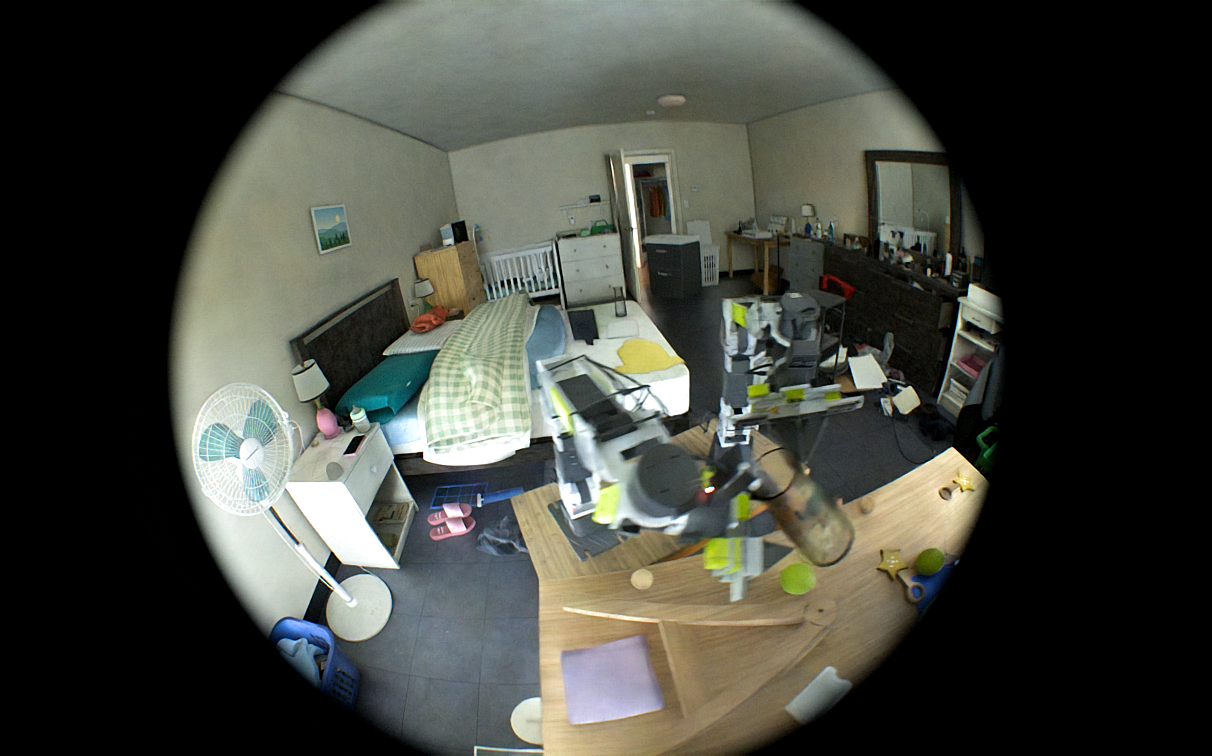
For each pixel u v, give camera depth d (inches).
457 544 62.49
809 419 16.61
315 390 53.43
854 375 87.62
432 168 148.82
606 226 190.22
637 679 16.47
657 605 20.57
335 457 52.32
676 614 19.64
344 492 47.59
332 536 52.47
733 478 12.58
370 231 92.04
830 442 71.28
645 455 12.27
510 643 43.15
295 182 54.71
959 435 48.43
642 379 66.50
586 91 111.65
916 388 79.73
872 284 88.30
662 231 294.77
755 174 186.36
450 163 175.56
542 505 36.57
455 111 106.17
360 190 84.85
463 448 57.12
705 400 96.98
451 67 67.58
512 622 46.71
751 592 20.94
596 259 187.83
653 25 58.41
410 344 89.51
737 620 18.14
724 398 34.46
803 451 16.19
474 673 38.03
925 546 17.91
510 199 188.62
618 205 190.73
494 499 72.16
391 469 66.10
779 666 14.18
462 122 123.07
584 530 31.52
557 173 184.55
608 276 192.28
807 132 125.35
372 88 63.04
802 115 123.28
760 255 208.34
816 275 130.63
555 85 100.29
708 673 16.12
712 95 120.61
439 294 130.84
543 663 18.47
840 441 70.61
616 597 22.97
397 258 110.88
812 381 18.68
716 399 96.51
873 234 104.51
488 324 87.40
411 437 65.66
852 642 14.32
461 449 57.14
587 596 22.05
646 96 123.93
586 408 18.29
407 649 40.78
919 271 76.64
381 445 61.47
